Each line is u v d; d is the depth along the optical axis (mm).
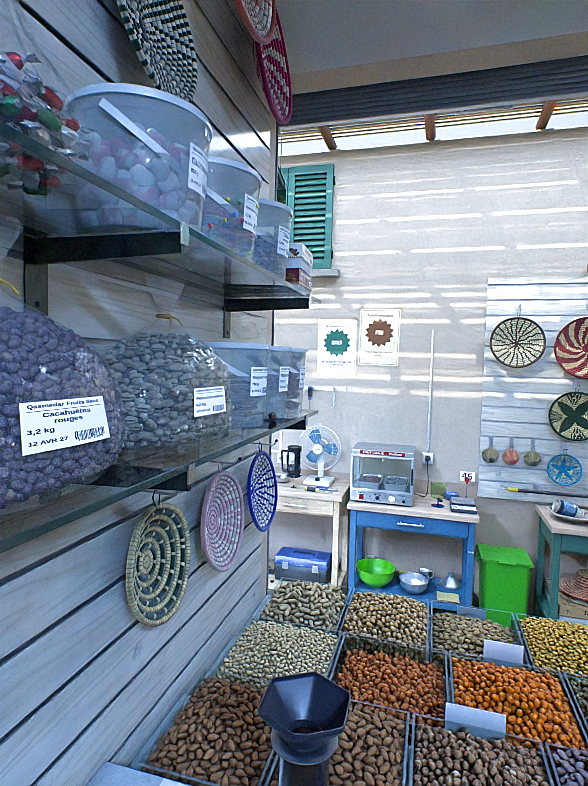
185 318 1079
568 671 1217
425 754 899
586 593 3074
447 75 1544
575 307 3312
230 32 1247
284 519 3974
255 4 1104
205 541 1062
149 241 618
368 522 3330
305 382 3868
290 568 3584
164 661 1053
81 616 792
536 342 3340
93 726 834
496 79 1524
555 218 3335
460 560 3619
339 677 1195
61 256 654
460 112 1662
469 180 3468
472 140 3449
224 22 1211
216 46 1174
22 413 415
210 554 1104
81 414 475
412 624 1394
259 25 1077
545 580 3407
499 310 3440
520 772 836
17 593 666
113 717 887
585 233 3292
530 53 1412
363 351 3729
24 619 680
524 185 3375
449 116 3340
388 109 1644
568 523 3054
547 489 3417
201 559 1205
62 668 756
